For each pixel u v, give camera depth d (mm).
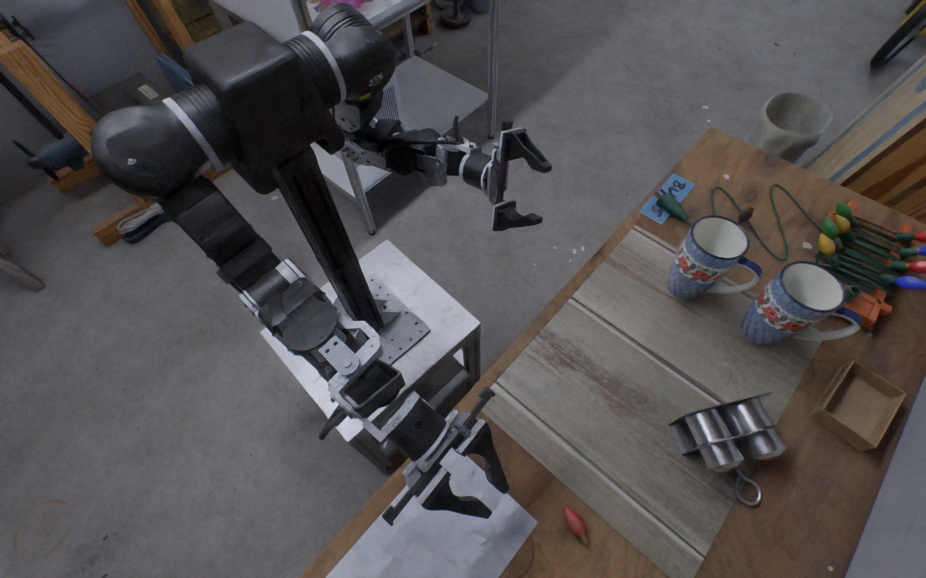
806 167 1468
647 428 661
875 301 720
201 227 541
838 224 753
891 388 661
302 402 1576
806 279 657
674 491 616
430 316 1208
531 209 2013
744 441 611
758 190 901
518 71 2557
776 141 1686
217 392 1604
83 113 1629
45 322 1775
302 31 1179
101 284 1864
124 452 1502
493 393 512
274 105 553
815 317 606
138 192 510
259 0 1209
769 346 724
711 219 687
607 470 633
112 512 1407
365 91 655
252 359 1667
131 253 1945
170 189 522
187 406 1580
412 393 487
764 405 674
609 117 2327
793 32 2685
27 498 1435
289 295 553
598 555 580
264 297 576
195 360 1671
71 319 1779
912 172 866
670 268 747
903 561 501
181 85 2062
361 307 1045
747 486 618
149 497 1427
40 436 1538
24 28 1521
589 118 2327
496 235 1941
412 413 464
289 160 653
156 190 513
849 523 591
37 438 1535
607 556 579
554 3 2935
